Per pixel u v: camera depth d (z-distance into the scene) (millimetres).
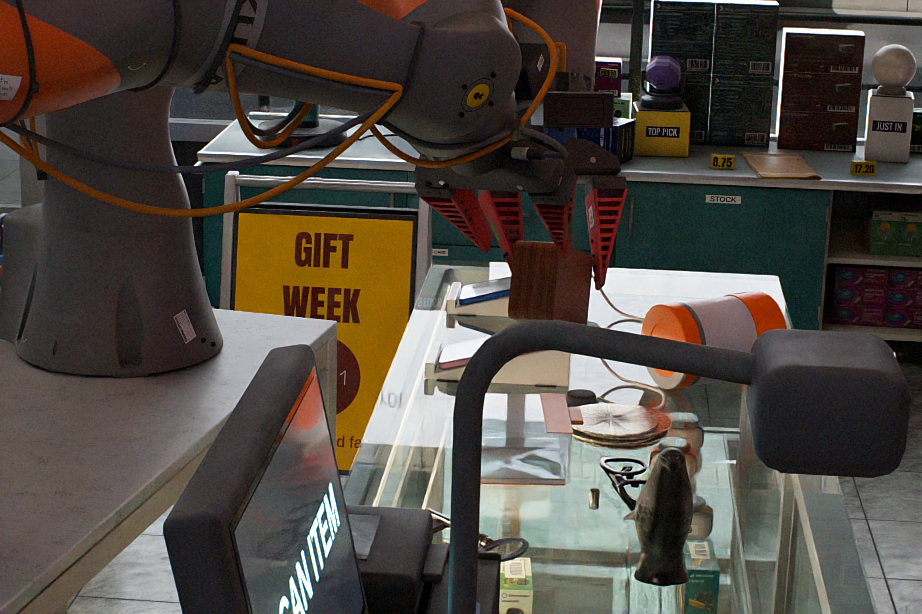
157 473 1831
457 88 1393
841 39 5663
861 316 5541
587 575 2784
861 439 852
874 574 4049
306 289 4191
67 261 2117
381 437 2039
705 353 911
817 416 851
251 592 1060
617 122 5455
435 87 1383
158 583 3905
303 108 1443
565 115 1692
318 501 1265
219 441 1142
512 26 1772
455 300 2476
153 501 1828
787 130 5755
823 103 5721
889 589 3975
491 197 1752
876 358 872
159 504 1844
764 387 858
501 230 1751
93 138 2051
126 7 1237
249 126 1369
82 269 2111
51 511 1730
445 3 1401
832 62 5684
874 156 5615
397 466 4188
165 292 2135
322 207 4241
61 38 1206
